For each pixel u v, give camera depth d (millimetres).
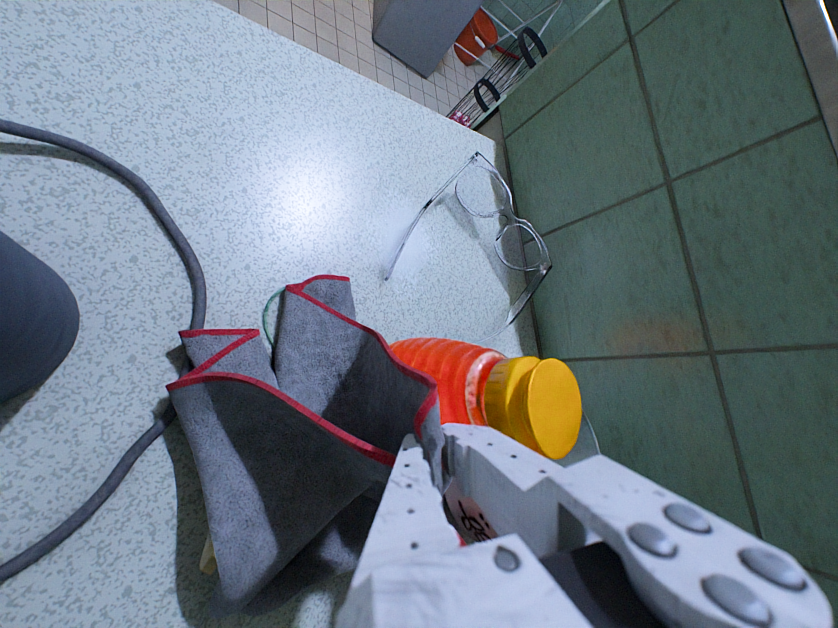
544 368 122
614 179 300
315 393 198
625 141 292
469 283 317
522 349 349
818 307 202
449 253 308
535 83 370
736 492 234
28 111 151
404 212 282
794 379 210
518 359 131
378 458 108
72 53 165
